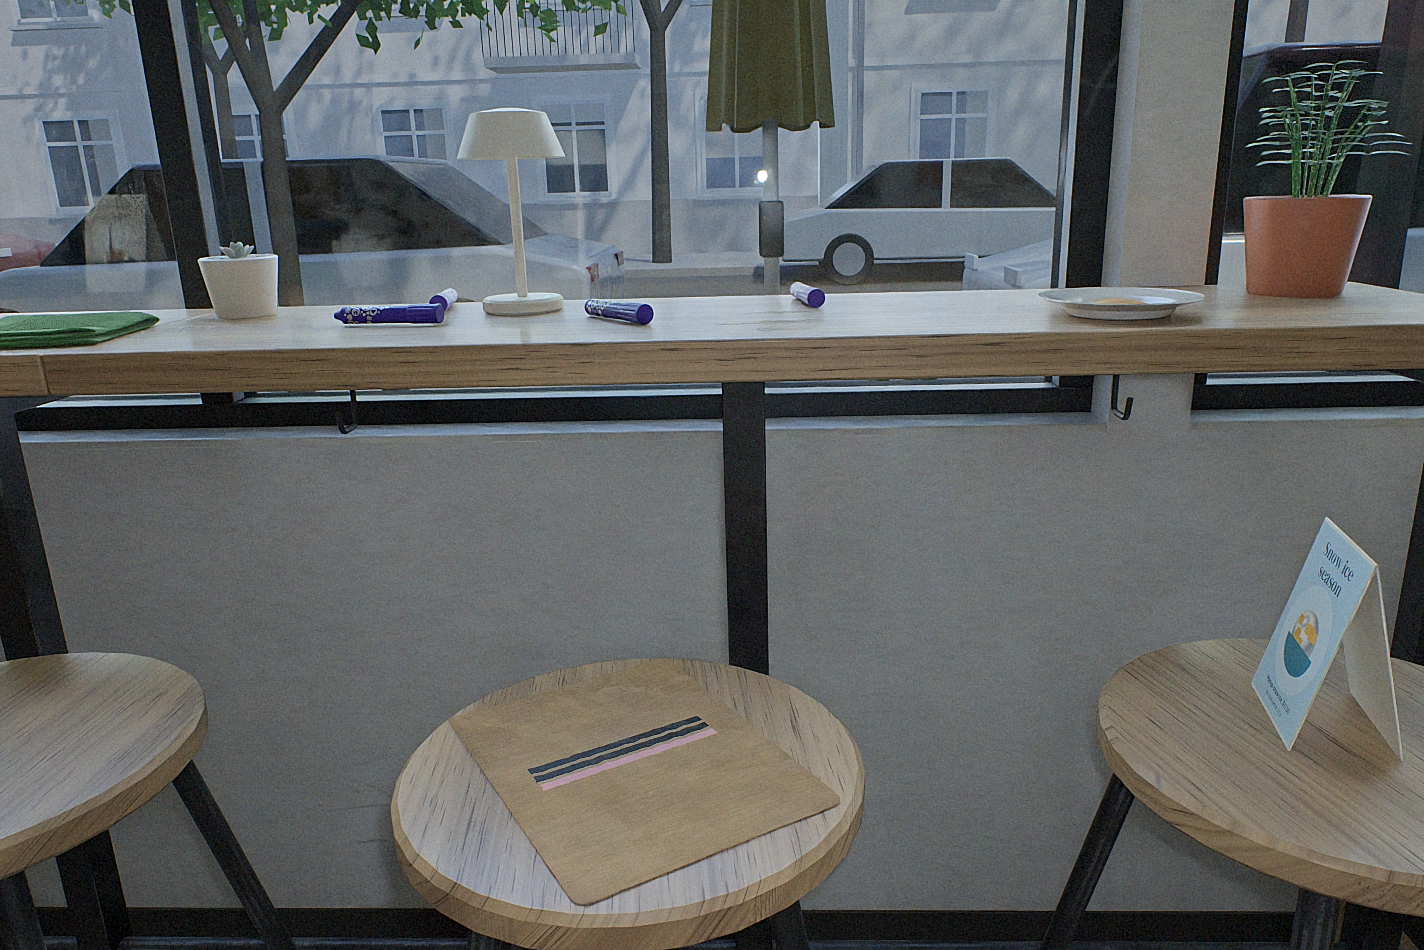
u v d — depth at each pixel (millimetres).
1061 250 1297
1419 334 868
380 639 1388
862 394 1331
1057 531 1306
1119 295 1014
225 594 1378
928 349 888
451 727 768
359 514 1337
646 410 1349
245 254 1153
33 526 1034
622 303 1020
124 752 746
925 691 1378
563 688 821
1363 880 587
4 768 730
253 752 1447
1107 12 1191
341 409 1365
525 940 573
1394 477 1269
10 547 1009
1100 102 1219
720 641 1369
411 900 1508
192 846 1496
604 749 730
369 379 915
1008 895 1465
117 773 719
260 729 1435
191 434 1340
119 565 1372
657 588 1351
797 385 1379
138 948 1157
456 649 1388
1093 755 1396
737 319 1017
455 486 1321
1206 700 776
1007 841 1440
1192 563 1312
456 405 1357
